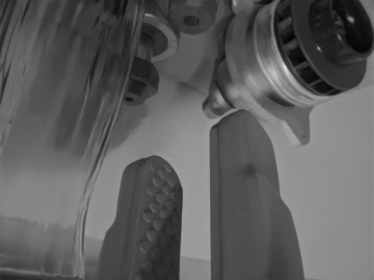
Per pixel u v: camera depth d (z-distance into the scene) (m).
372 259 0.572
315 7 0.228
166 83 0.412
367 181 0.612
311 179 0.527
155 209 0.104
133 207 0.102
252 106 0.258
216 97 0.289
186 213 0.391
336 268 0.516
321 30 0.223
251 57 0.253
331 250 0.518
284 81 0.243
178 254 0.106
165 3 0.195
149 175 0.109
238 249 0.073
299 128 0.272
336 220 0.540
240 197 0.080
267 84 0.253
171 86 0.416
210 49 0.351
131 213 0.101
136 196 0.104
